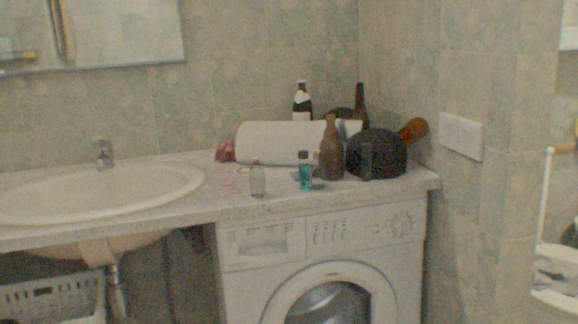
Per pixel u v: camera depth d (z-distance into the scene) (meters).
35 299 1.391
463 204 1.170
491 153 1.037
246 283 1.255
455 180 1.192
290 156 1.387
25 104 1.477
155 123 1.592
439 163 1.257
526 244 1.066
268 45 1.608
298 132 1.390
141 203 1.162
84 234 1.067
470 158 1.117
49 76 1.471
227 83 1.611
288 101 1.681
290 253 1.245
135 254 1.708
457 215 1.203
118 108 1.549
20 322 1.384
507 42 0.942
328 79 1.693
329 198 1.191
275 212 1.166
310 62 1.660
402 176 1.278
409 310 1.416
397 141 1.271
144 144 1.603
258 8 1.564
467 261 1.183
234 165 1.464
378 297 1.333
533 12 0.901
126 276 1.724
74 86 1.497
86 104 1.521
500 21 0.954
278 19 1.590
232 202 1.165
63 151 1.545
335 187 1.225
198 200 1.191
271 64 1.629
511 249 1.059
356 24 1.660
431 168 1.302
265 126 1.441
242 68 1.609
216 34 1.556
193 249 1.757
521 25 0.903
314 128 1.386
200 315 1.844
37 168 1.541
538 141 0.991
